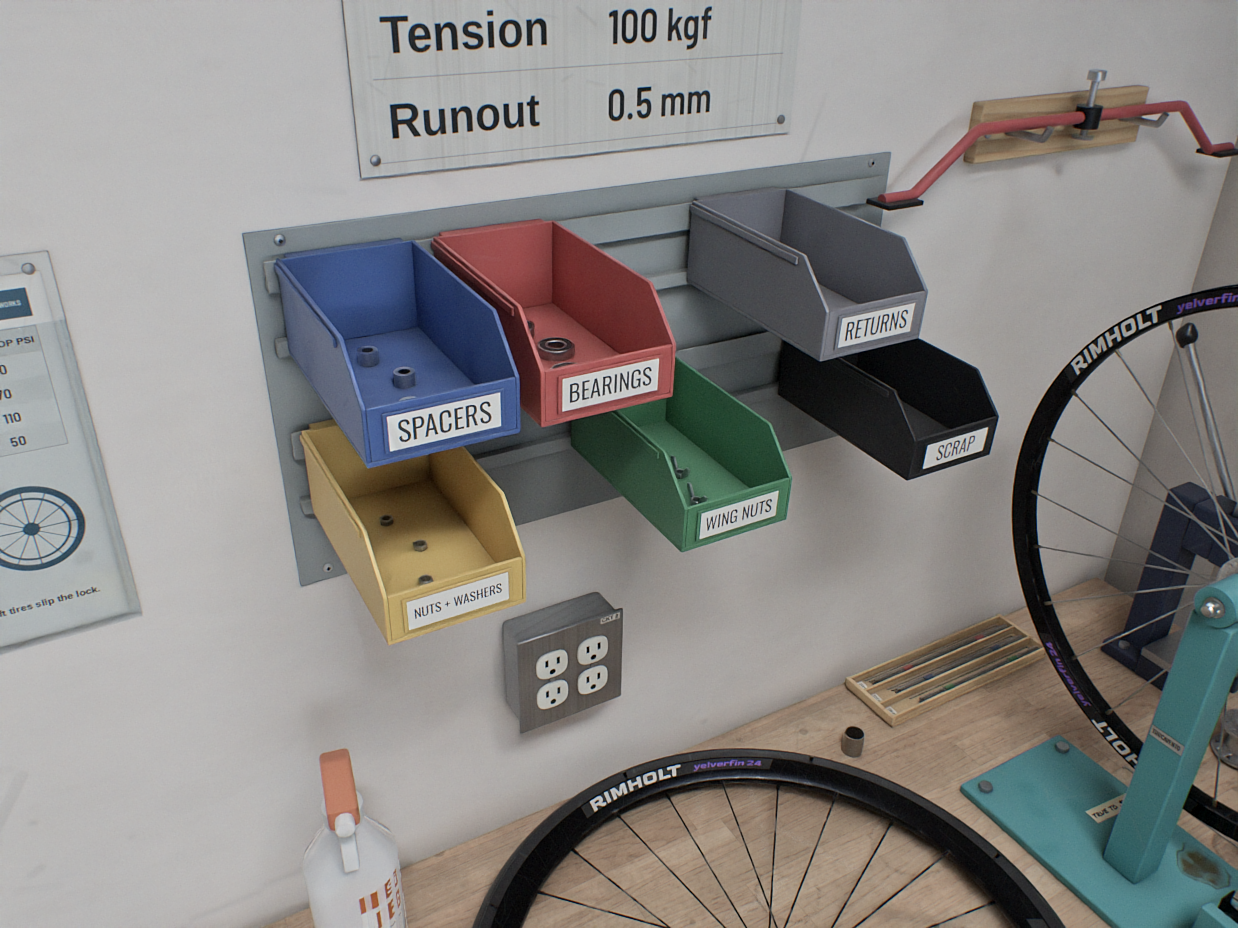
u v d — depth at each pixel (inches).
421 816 42.42
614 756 47.00
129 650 32.61
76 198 26.40
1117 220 48.50
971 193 42.78
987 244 44.64
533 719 40.52
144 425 29.78
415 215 30.97
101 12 24.94
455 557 30.88
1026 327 48.55
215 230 28.44
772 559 46.57
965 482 51.52
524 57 30.54
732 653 48.07
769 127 36.05
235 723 35.83
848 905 41.25
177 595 32.62
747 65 34.51
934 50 38.48
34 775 32.84
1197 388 50.66
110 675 32.66
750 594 46.86
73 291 27.31
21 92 24.83
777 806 44.63
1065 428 53.93
